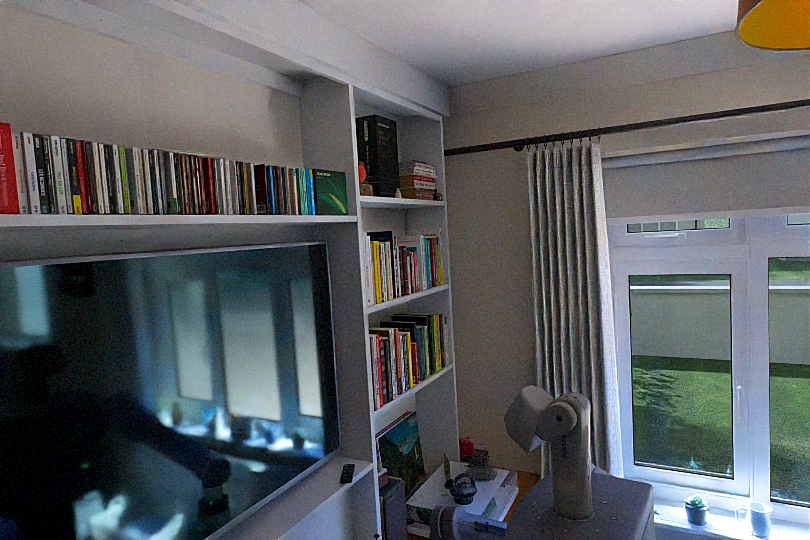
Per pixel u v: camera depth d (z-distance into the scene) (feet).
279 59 4.641
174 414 3.546
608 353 6.456
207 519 3.775
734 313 6.592
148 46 3.765
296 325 4.696
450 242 7.711
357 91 5.819
